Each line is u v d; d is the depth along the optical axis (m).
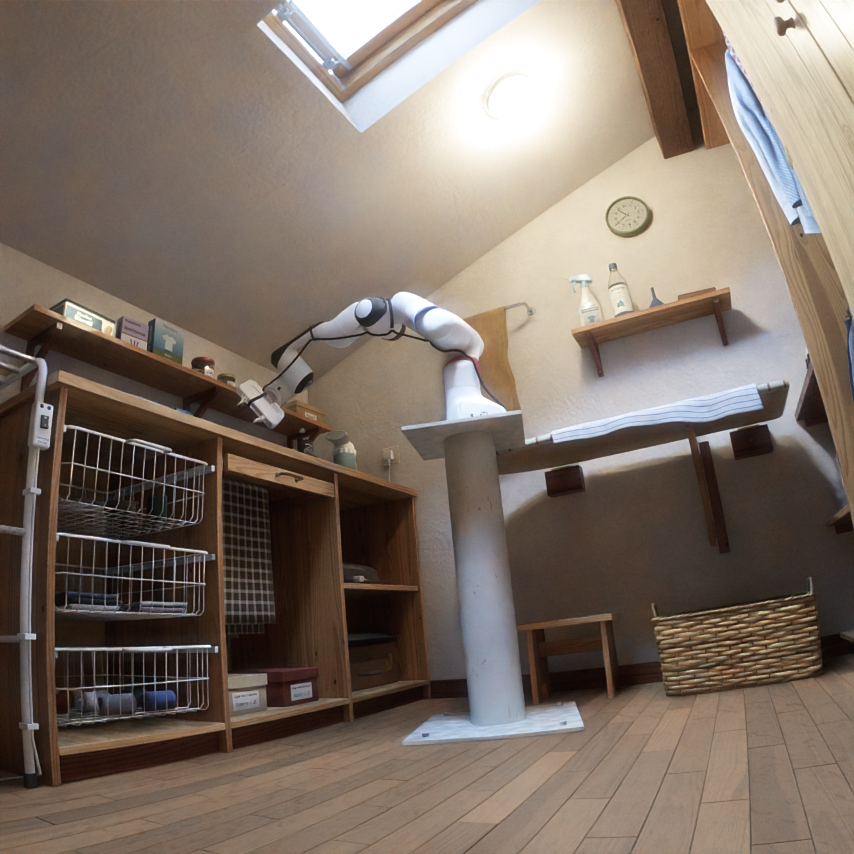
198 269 2.159
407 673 2.465
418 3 1.867
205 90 1.590
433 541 2.575
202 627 1.548
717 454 2.122
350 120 1.930
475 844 0.705
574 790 0.892
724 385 2.161
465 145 2.181
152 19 1.339
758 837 0.562
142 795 0.985
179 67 1.493
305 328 2.704
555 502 2.370
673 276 2.340
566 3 1.778
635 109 2.323
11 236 1.669
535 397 2.507
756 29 0.928
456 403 1.830
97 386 1.312
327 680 1.981
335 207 2.194
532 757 1.168
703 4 1.663
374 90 1.985
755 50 0.995
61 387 1.242
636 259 2.429
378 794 0.990
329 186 2.099
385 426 2.816
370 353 2.952
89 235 1.817
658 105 2.146
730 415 1.888
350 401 2.942
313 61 1.856
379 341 2.943
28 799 0.888
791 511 1.956
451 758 1.246
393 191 2.241
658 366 2.295
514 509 2.442
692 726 1.216
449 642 2.439
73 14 1.225
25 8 1.147
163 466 1.759
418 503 2.648
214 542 1.591
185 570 1.622
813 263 1.542
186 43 1.442
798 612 1.537
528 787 0.947
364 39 1.940
